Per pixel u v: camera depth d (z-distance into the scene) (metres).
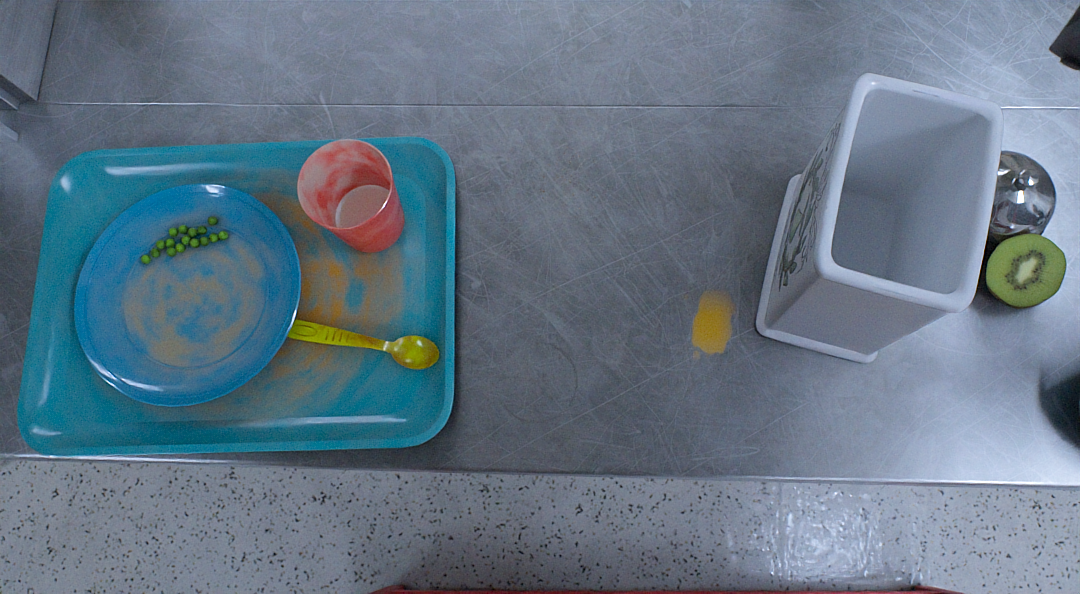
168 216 0.711
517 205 0.710
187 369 0.678
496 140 0.727
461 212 0.710
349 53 0.757
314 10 0.770
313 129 0.738
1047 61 0.722
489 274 0.695
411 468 0.656
